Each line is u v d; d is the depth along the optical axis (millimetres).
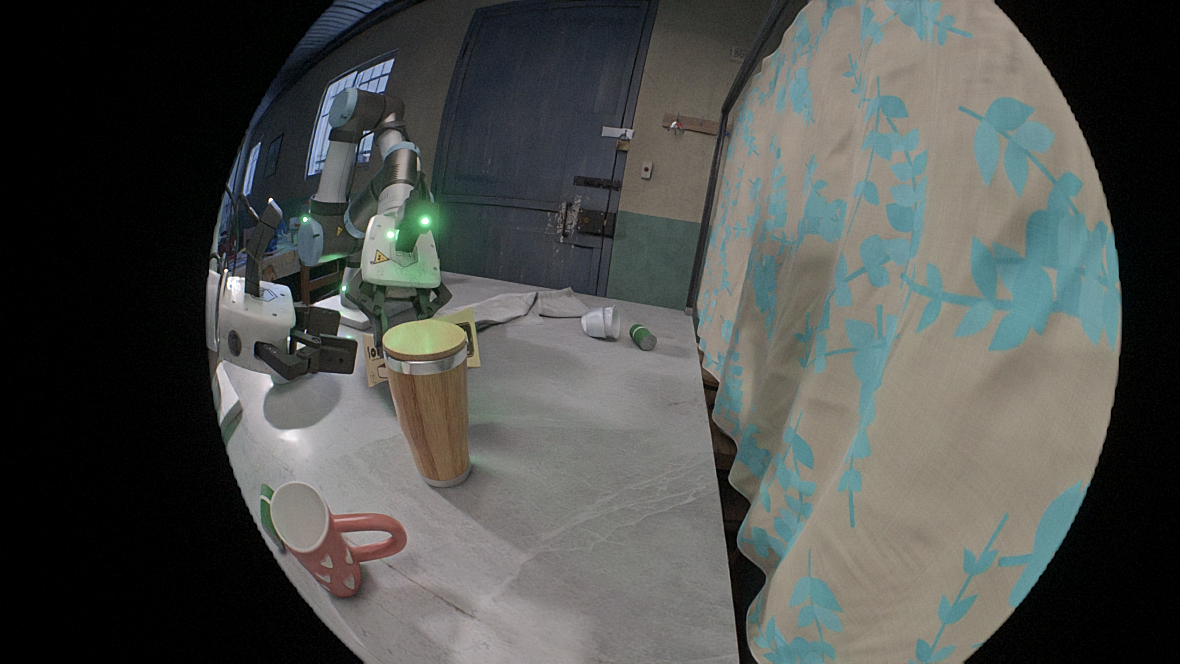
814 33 273
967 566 60
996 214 78
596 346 642
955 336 97
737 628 736
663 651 159
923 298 119
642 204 1391
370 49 1121
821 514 159
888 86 150
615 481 327
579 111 1290
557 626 165
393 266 309
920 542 90
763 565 238
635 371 573
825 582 129
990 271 82
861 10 163
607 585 210
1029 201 62
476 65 1227
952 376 96
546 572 209
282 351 149
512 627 153
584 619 176
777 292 361
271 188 1395
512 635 146
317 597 63
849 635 100
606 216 1419
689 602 204
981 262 87
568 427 397
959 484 82
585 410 439
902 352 129
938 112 106
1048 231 55
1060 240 50
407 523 203
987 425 77
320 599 65
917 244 141
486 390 430
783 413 294
